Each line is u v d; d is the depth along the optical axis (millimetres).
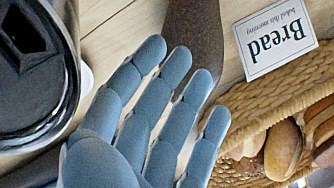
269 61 284
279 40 282
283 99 314
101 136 117
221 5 282
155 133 434
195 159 175
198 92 184
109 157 70
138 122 154
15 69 91
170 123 177
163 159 157
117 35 291
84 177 60
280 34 282
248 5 286
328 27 321
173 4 236
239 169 463
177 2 232
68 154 79
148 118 161
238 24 299
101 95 136
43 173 401
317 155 357
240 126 336
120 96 144
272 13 286
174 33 238
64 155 90
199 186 163
